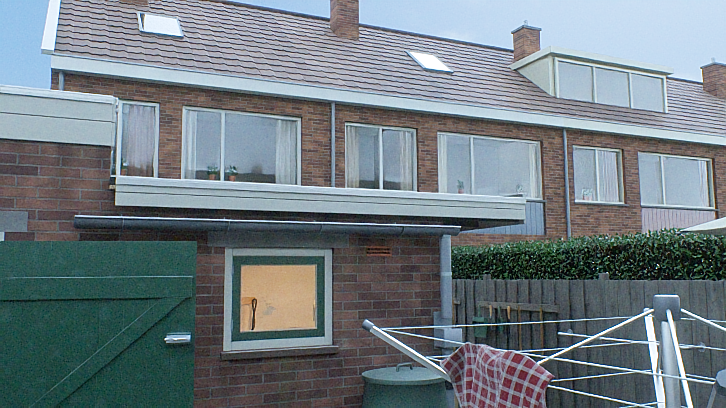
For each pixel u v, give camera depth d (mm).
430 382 3863
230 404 3944
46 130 3657
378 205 4434
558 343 6265
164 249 3656
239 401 3969
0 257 3462
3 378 3399
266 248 4176
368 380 3950
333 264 4338
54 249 3526
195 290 3668
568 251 6799
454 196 4691
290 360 4133
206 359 3912
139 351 3565
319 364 4213
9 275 3462
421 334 4555
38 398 3426
